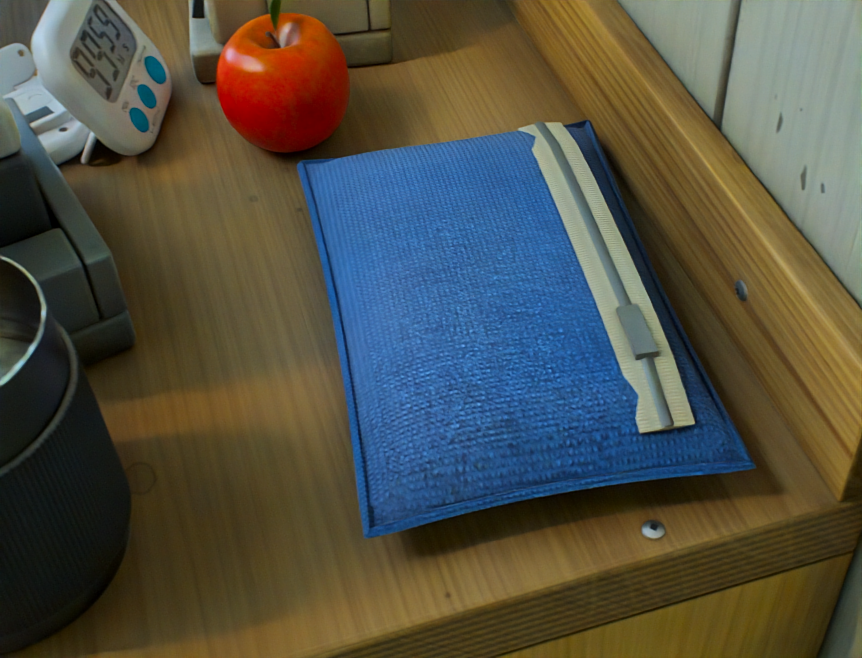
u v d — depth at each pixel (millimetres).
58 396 350
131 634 391
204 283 507
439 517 398
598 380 415
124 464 440
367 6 594
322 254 490
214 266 514
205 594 401
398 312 439
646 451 408
